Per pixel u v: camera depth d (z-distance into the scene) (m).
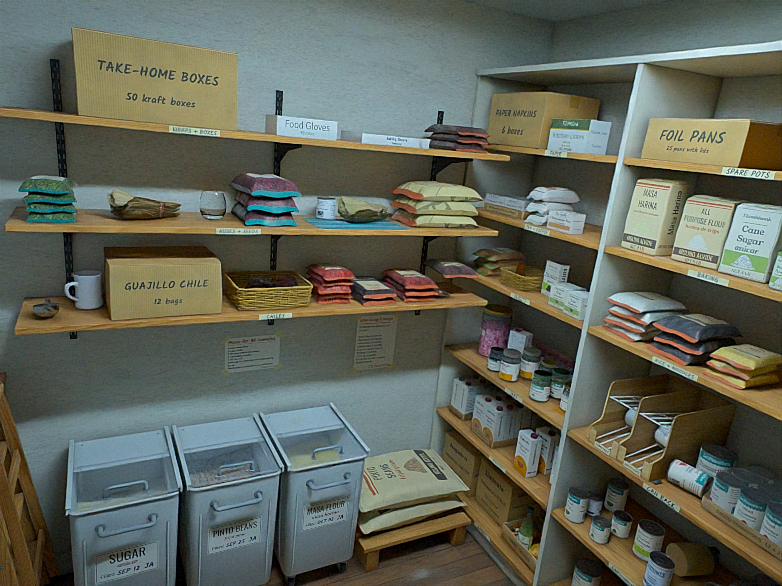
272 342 2.518
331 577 2.494
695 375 1.711
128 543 1.985
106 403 2.275
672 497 1.823
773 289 1.533
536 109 2.321
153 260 1.944
